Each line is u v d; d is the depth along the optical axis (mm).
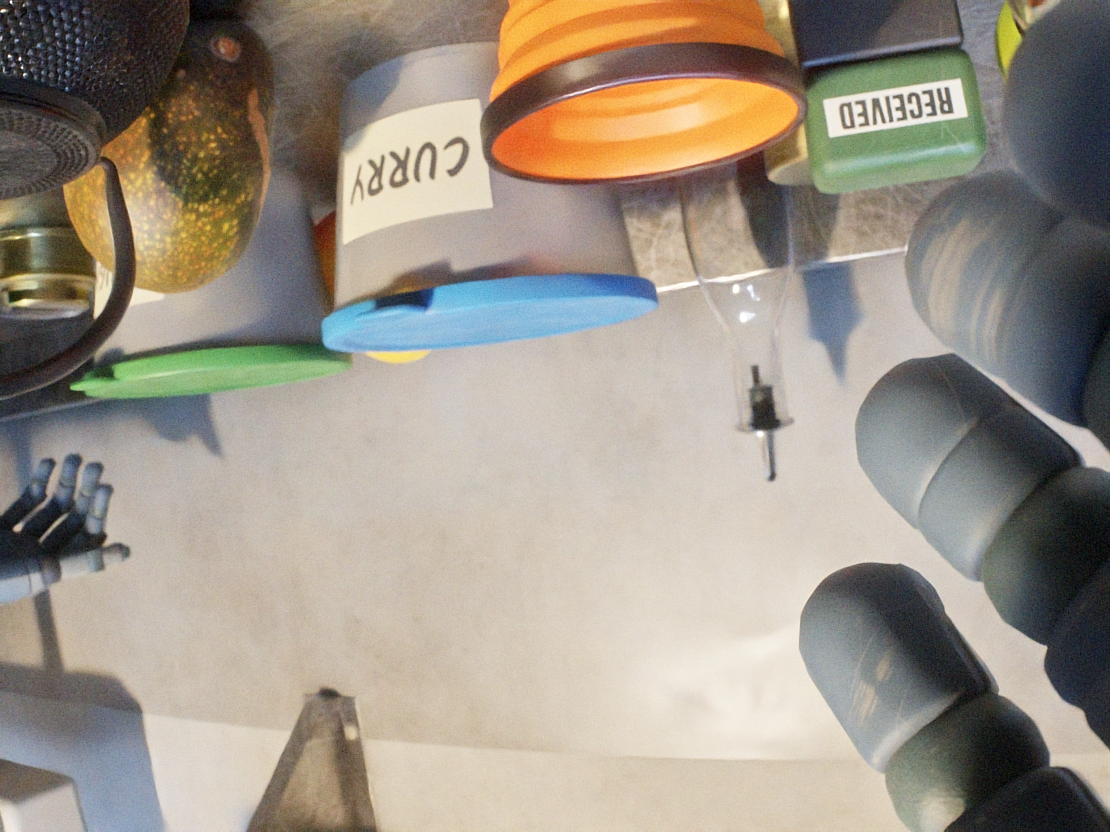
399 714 686
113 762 851
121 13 183
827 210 507
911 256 58
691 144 294
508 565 638
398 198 327
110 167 237
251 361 407
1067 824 56
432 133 326
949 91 291
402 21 305
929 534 67
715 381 570
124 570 818
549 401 619
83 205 258
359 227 338
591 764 620
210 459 759
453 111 326
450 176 323
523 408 628
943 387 67
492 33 326
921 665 68
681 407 580
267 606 739
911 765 65
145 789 831
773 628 560
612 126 296
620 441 598
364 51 326
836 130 302
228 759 774
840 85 302
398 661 684
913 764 65
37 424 869
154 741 818
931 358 71
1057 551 56
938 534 66
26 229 468
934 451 65
